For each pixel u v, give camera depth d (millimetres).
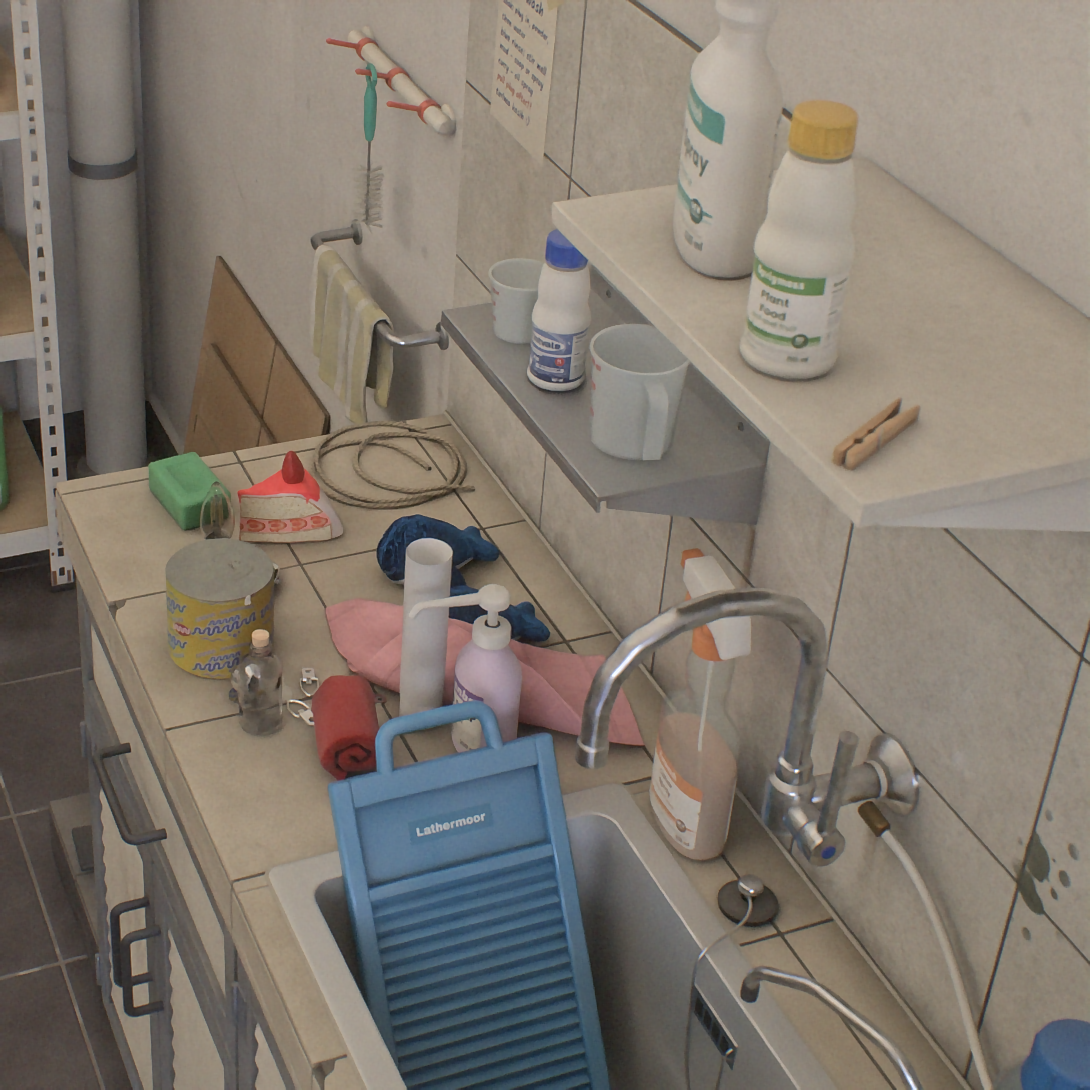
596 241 1295
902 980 1549
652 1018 1698
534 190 1946
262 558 1875
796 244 1107
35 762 3020
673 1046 1667
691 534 1756
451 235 2191
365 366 2311
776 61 1511
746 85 1194
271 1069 1660
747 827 1716
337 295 2372
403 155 2289
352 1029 1517
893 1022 1538
